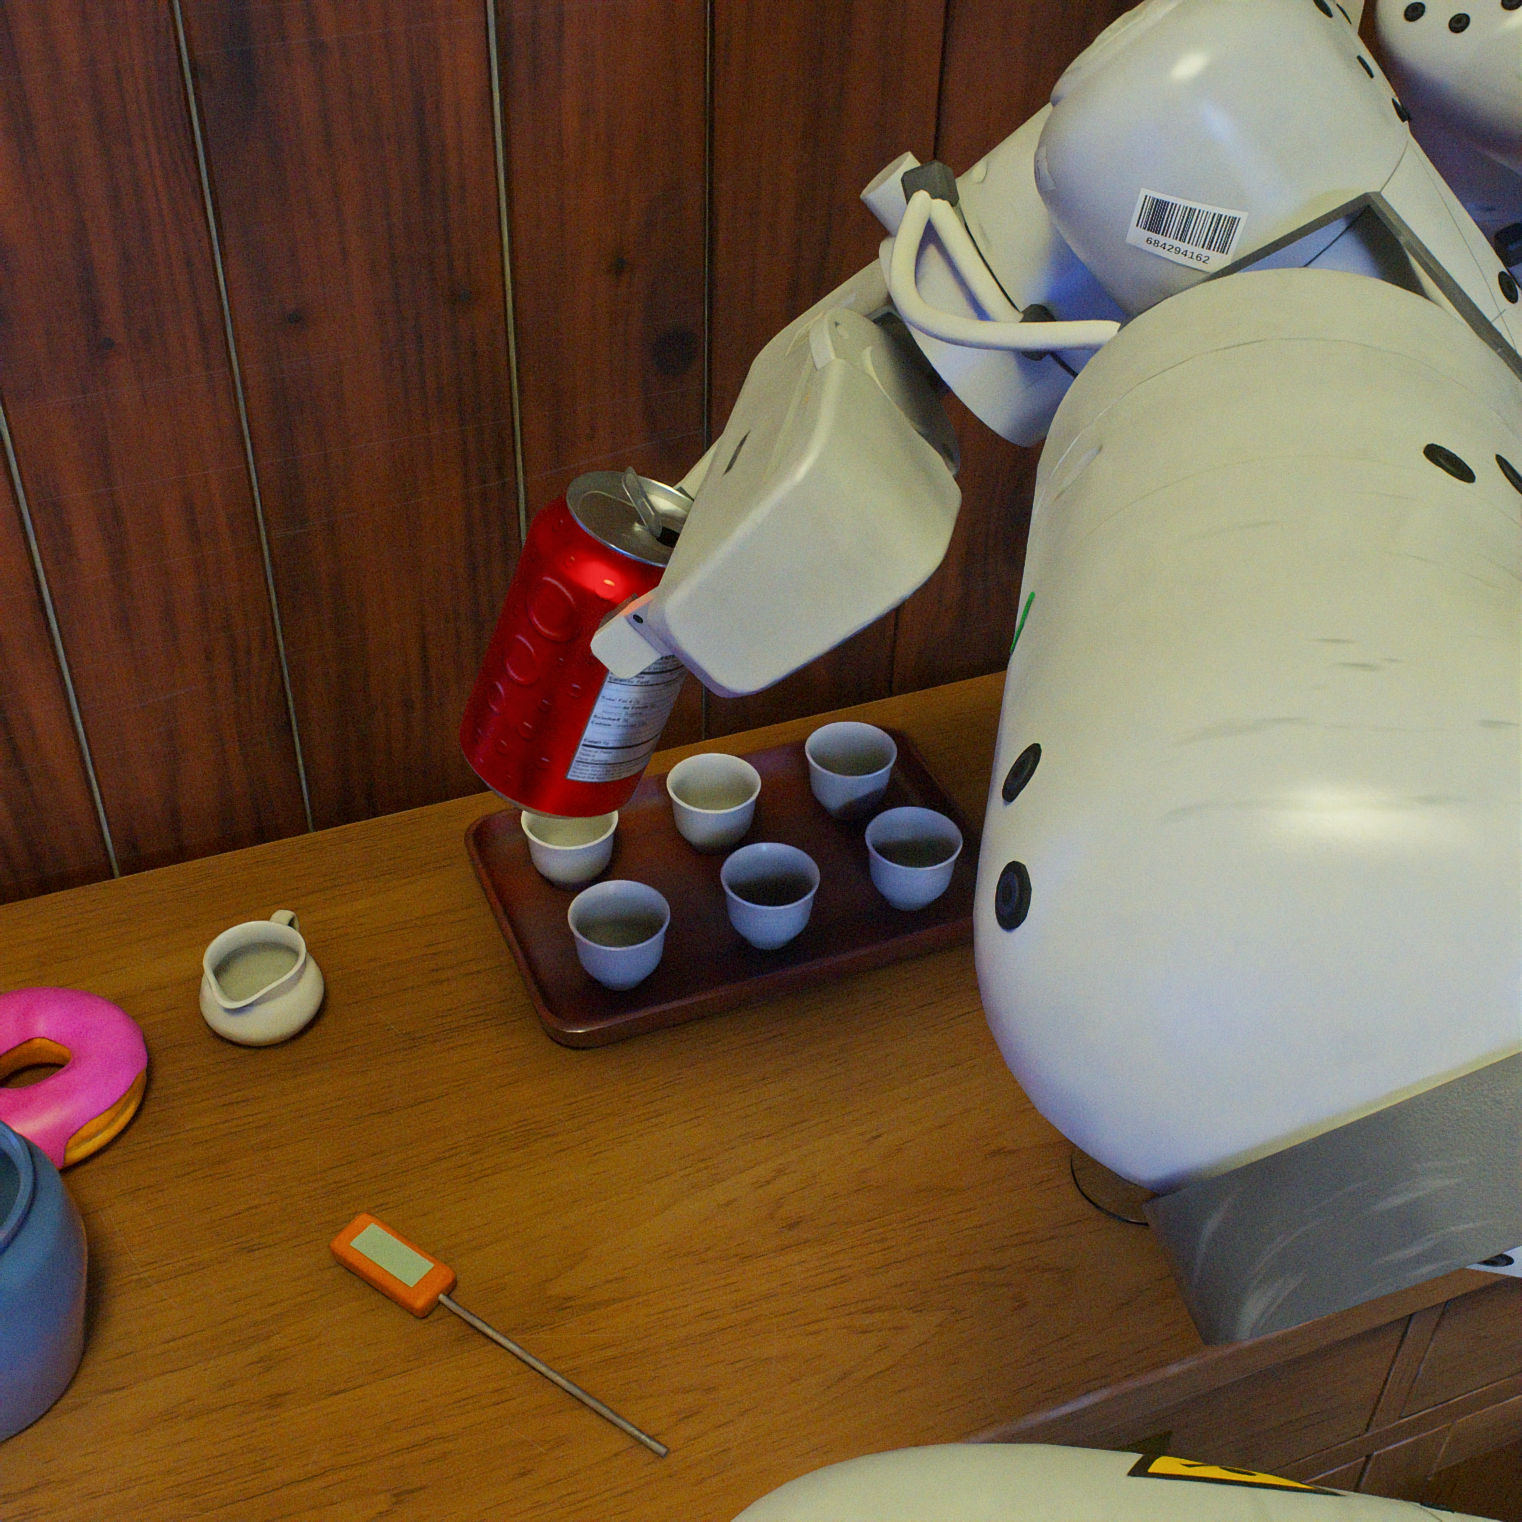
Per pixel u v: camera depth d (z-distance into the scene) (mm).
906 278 491
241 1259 828
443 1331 802
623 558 596
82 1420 767
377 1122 889
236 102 834
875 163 973
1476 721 214
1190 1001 215
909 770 1082
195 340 891
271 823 1075
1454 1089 208
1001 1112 902
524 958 945
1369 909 208
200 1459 754
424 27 846
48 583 937
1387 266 428
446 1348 796
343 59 841
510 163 900
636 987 952
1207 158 415
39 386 876
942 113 973
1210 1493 226
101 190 835
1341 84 421
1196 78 410
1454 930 207
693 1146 882
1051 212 450
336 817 1089
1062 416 330
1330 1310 215
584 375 981
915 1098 908
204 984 915
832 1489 227
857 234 994
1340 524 245
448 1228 843
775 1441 766
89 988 952
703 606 514
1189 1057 218
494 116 893
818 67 930
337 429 946
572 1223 847
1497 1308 921
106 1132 864
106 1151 873
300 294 897
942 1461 231
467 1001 951
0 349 859
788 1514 225
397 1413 772
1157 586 246
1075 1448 240
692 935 982
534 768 636
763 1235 844
